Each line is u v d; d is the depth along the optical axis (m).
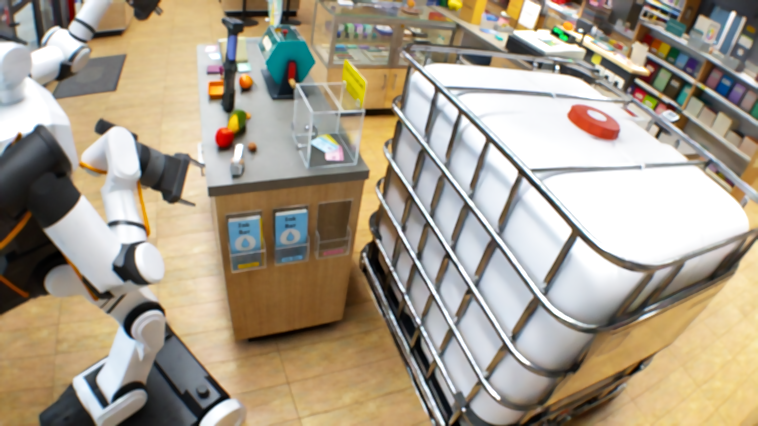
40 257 0.753
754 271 2.956
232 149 1.336
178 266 2.035
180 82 3.617
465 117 1.201
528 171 0.976
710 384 1.982
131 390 1.190
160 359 1.441
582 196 1.009
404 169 1.686
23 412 1.257
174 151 2.777
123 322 1.068
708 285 1.144
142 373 1.233
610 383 1.545
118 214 0.732
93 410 1.094
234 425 1.457
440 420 1.553
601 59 2.730
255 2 5.404
